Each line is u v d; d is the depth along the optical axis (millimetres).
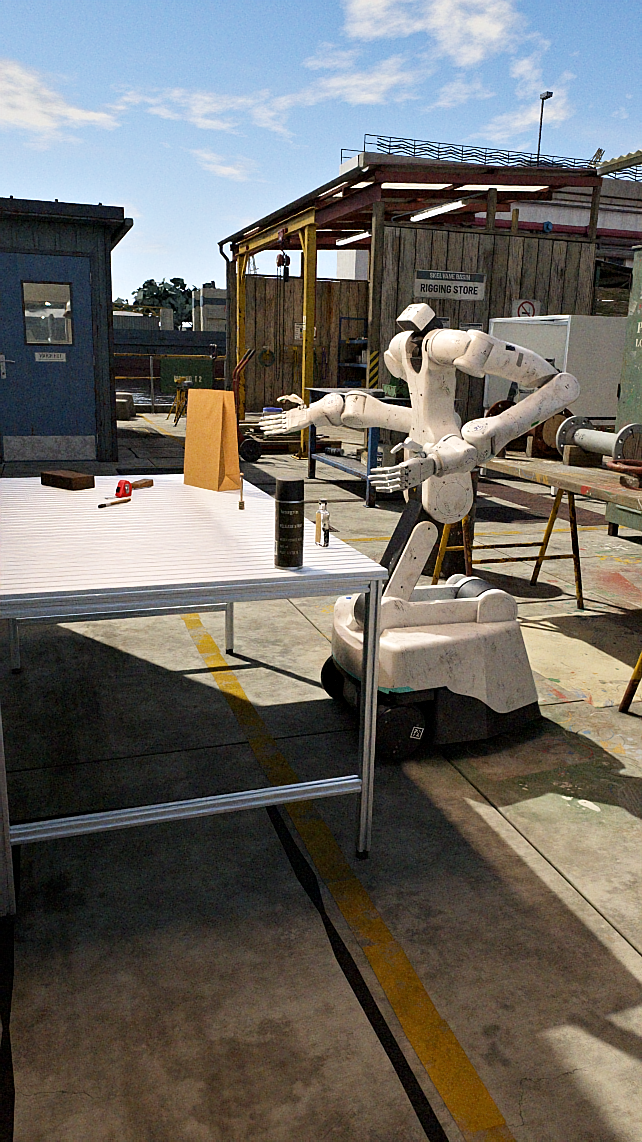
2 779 1705
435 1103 1388
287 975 1661
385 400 6550
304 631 3703
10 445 8553
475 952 1742
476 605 2667
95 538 2096
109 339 8600
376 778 2443
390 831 2175
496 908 1883
